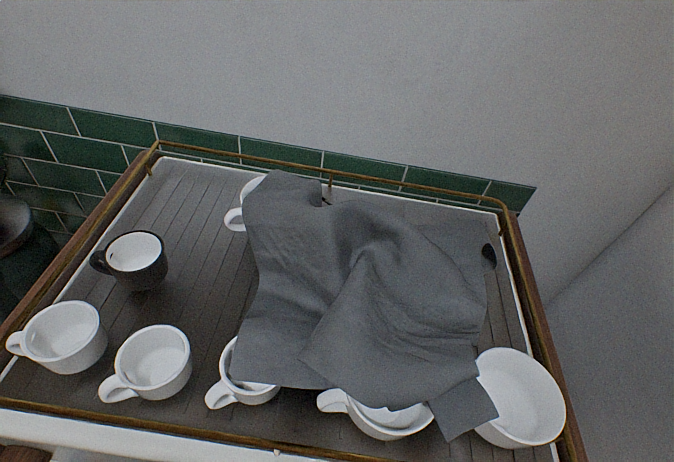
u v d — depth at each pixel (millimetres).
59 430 341
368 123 615
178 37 548
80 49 578
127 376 338
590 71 517
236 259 487
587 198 676
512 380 401
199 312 431
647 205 672
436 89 561
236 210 469
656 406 594
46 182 795
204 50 557
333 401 333
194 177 579
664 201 643
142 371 367
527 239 769
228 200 556
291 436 358
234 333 418
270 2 500
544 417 364
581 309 802
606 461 672
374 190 708
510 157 632
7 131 705
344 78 564
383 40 518
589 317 774
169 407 361
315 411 375
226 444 347
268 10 507
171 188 557
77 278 440
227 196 561
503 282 517
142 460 347
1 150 742
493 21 486
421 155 649
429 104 579
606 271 749
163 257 414
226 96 609
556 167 636
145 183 558
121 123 661
